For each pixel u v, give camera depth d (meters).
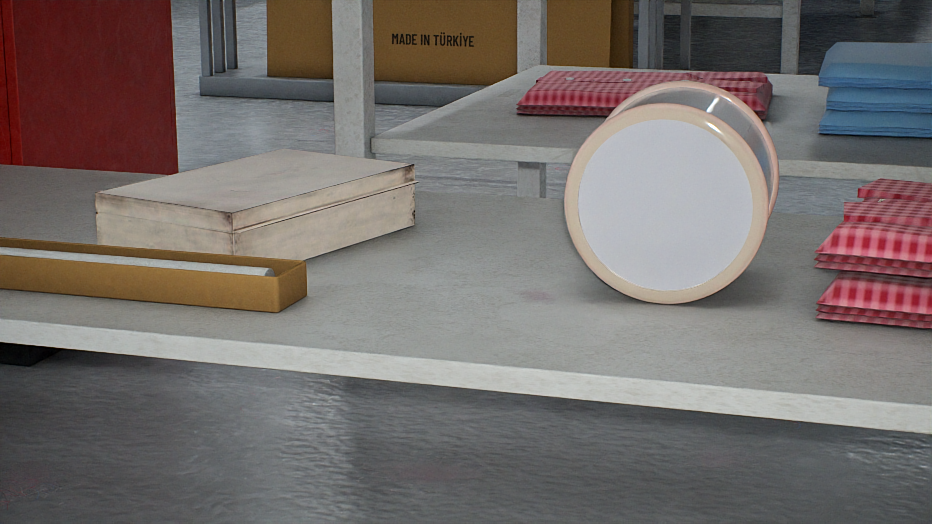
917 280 1.393
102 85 2.345
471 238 1.683
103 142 2.358
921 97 2.191
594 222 1.445
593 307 1.440
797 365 1.283
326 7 4.382
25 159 2.185
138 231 1.582
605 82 2.462
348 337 1.361
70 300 1.474
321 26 4.395
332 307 1.446
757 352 1.315
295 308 1.444
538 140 2.200
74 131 2.288
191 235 1.546
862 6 6.161
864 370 1.270
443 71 4.312
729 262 1.426
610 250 1.447
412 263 1.589
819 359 1.297
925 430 1.196
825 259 1.393
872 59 2.244
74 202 1.858
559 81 2.464
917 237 1.371
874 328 1.375
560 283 1.516
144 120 2.457
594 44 4.178
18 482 1.851
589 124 2.314
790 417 1.225
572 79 2.483
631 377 1.258
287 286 1.441
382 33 4.346
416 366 1.309
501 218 1.767
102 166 2.360
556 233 1.701
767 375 1.260
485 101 2.513
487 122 2.336
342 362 1.329
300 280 1.465
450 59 4.301
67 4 2.250
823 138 2.199
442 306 1.447
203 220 1.534
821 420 1.218
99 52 2.332
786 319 1.401
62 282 1.488
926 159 2.058
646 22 4.078
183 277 1.449
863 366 1.279
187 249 1.552
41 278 1.494
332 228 1.631
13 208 1.831
